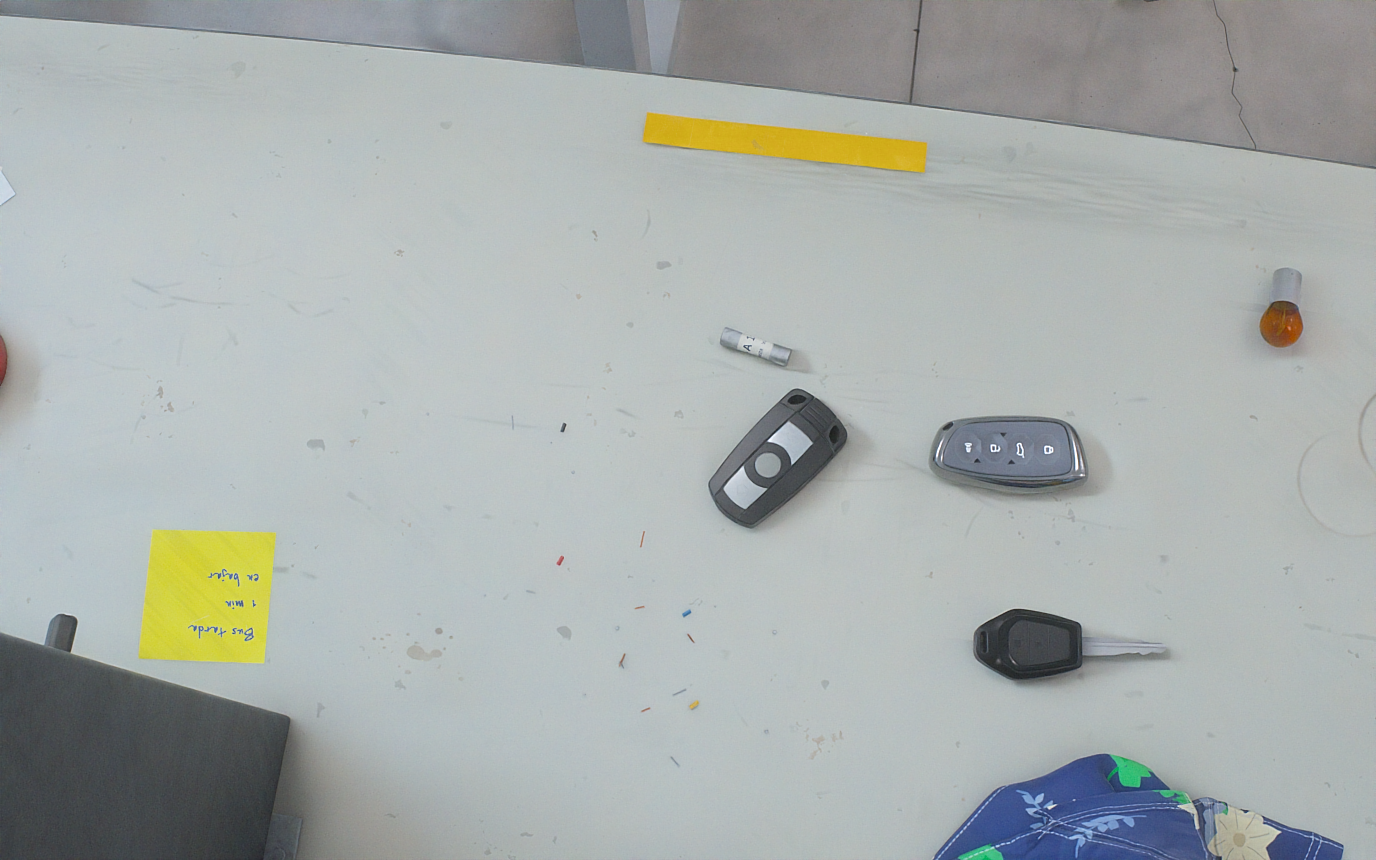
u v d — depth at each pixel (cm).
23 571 75.9
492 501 75.8
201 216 81.0
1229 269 77.5
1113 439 75.3
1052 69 169.7
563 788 71.7
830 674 72.7
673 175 80.4
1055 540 74.0
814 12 173.0
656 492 75.6
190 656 74.2
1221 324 76.7
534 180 80.7
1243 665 71.8
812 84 170.4
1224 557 73.4
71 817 49.4
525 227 79.9
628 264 79.1
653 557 74.7
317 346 78.6
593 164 80.8
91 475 77.2
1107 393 76.0
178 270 80.2
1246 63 169.0
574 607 74.1
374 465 76.6
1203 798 68.8
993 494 74.8
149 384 78.4
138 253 80.6
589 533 75.1
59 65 84.2
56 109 83.4
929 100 169.2
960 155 80.0
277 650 74.2
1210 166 79.2
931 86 169.7
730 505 74.0
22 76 84.2
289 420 77.5
